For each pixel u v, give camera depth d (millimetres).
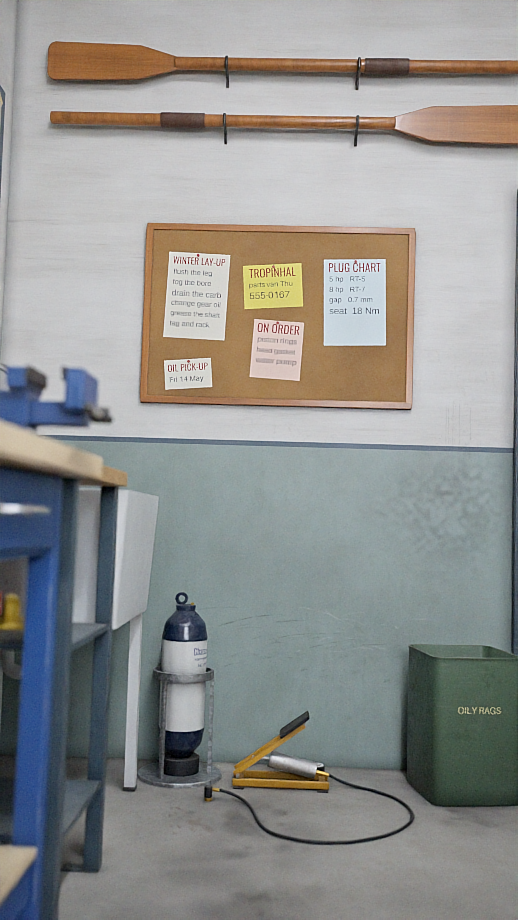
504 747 2548
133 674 2578
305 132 3053
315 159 3045
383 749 2889
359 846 2184
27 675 1481
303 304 2994
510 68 2980
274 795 2567
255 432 2980
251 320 2996
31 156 3077
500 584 2917
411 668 2744
